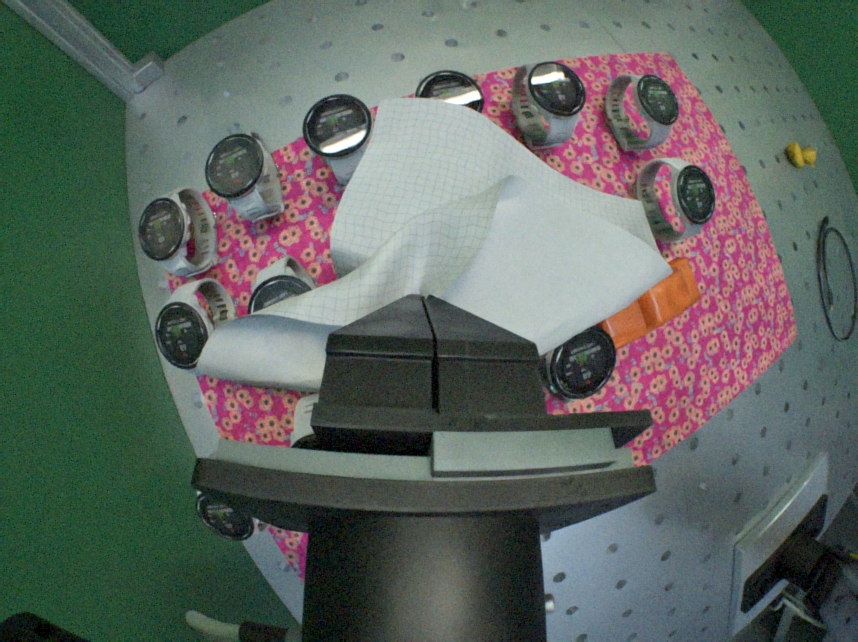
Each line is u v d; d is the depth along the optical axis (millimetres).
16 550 54
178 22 208
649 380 237
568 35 246
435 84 176
